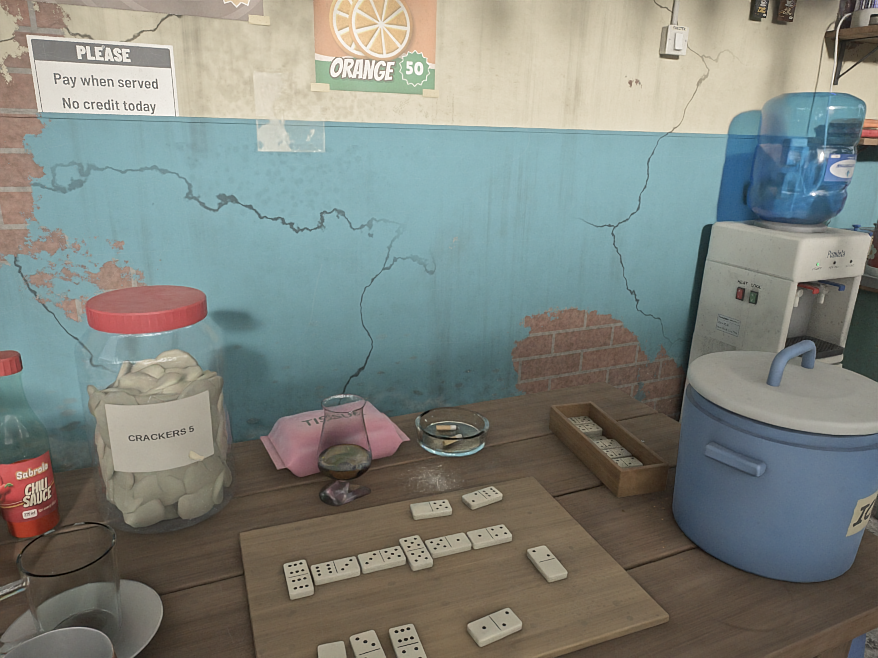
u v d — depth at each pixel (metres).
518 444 0.950
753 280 1.901
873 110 2.259
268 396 1.618
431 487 0.830
